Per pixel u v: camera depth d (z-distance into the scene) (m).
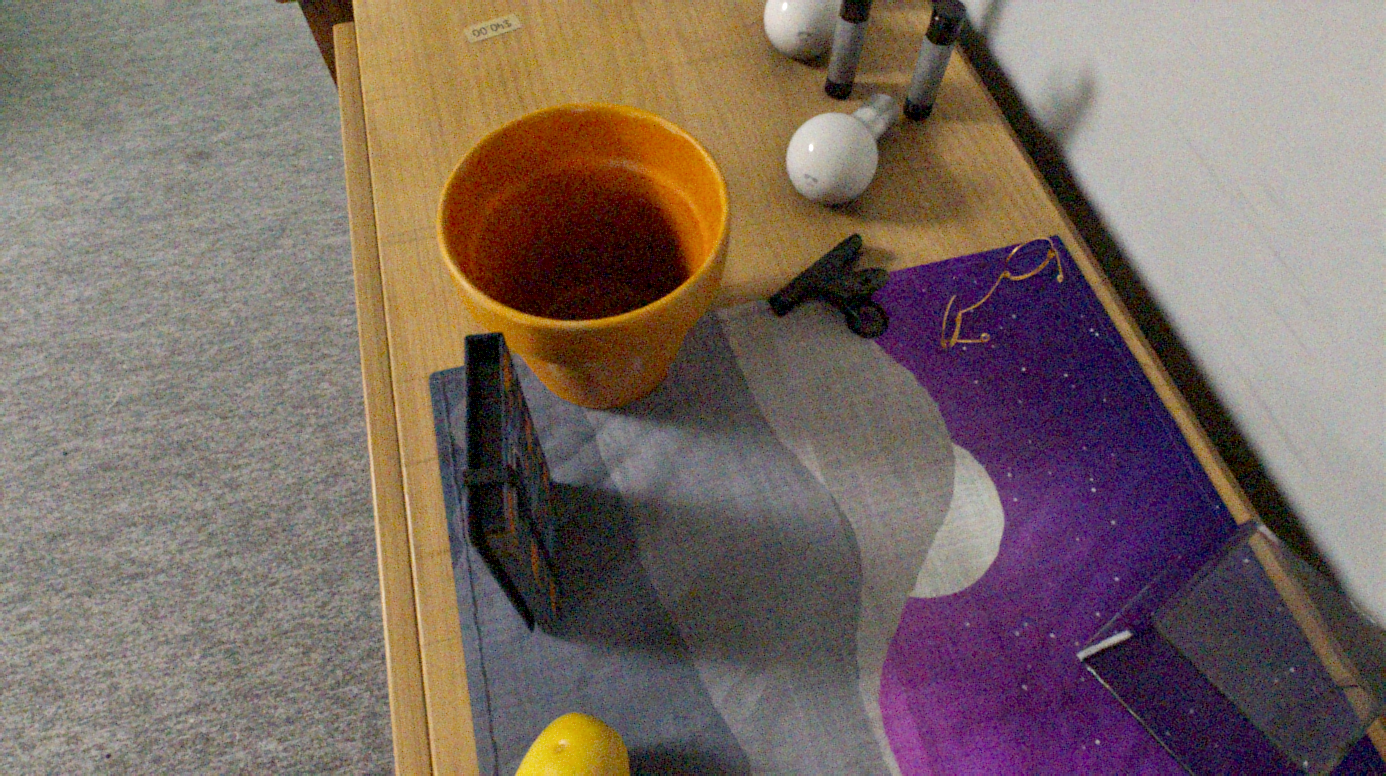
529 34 0.655
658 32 0.655
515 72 0.633
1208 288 0.521
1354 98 0.405
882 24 0.659
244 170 1.580
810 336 0.514
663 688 0.413
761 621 0.429
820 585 0.438
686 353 0.508
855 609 0.431
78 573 1.198
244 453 1.290
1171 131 0.522
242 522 1.235
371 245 0.582
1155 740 0.400
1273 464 0.502
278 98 1.675
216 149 1.607
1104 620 0.428
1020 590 0.436
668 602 0.434
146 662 1.136
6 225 1.516
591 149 0.455
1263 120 0.457
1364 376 0.432
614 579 0.439
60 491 1.260
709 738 0.401
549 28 0.658
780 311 0.521
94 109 1.662
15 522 1.236
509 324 0.374
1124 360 0.505
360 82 0.664
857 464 0.471
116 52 1.745
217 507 1.246
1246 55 0.458
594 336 0.370
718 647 0.422
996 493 0.462
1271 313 0.479
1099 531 0.452
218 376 1.358
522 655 0.421
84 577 1.195
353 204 0.600
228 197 1.547
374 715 1.102
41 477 1.271
